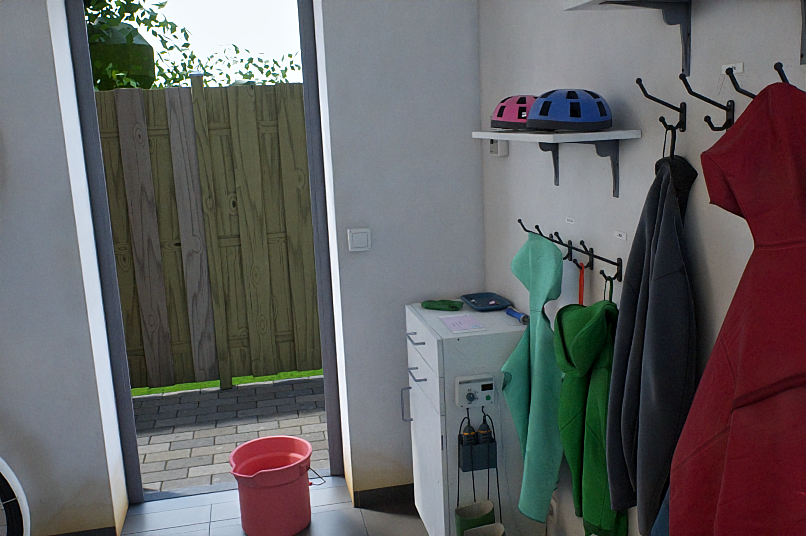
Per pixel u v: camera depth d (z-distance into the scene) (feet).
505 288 9.255
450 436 8.089
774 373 3.612
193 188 14.297
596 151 6.179
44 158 8.684
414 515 9.981
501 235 9.232
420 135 9.528
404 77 9.357
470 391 7.914
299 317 15.165
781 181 3.735
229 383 15.057
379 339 9.904
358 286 9.717
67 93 9.024
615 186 6.253
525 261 7.370
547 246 7.016
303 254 14.952
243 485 9.502
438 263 9.882
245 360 15.161
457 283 9.986
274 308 15.091
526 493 7.358
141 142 13.960
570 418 6.607
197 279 14.617
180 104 13.979
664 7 5.026
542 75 7.577
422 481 9.252
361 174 9.465
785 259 3.682
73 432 9.312
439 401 7.998
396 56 9.290
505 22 8.474
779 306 3.664
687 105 5.173
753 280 3.763
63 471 9.373
